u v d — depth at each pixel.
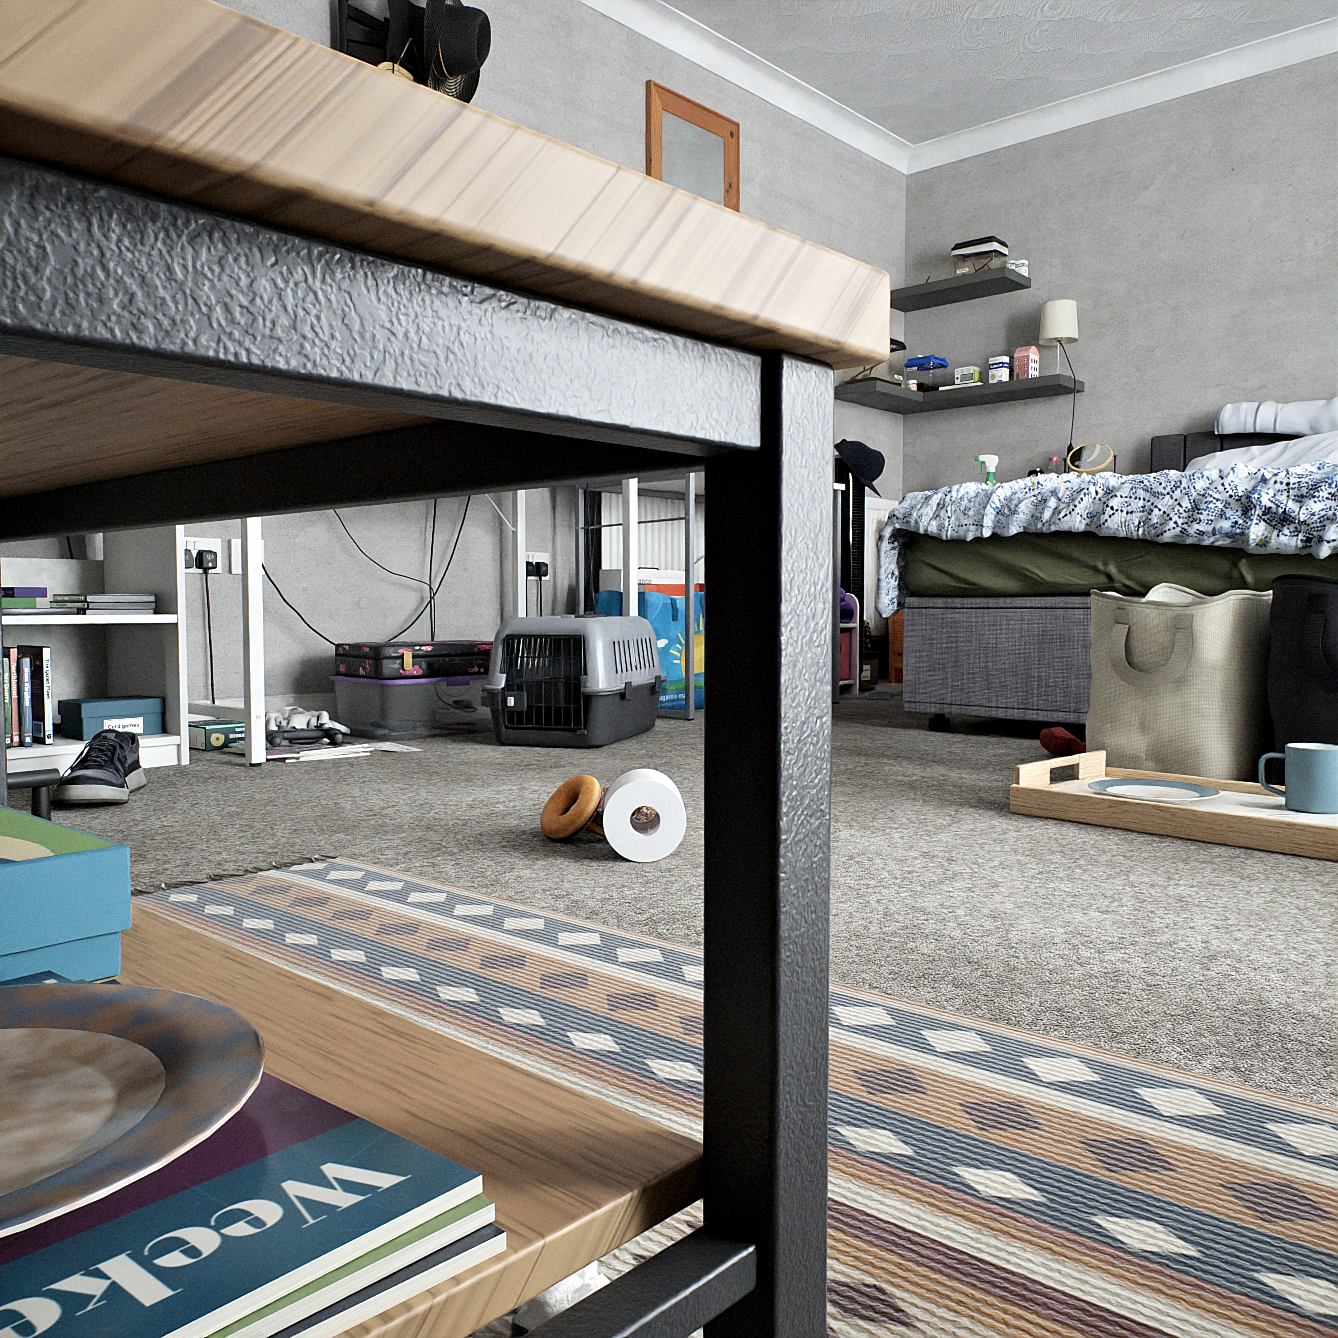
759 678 0.339
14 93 0.170
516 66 3.464
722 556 0.347
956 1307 0.534
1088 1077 0.793
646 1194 0.350
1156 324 4.412
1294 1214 0.615
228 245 0.212
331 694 3.062
